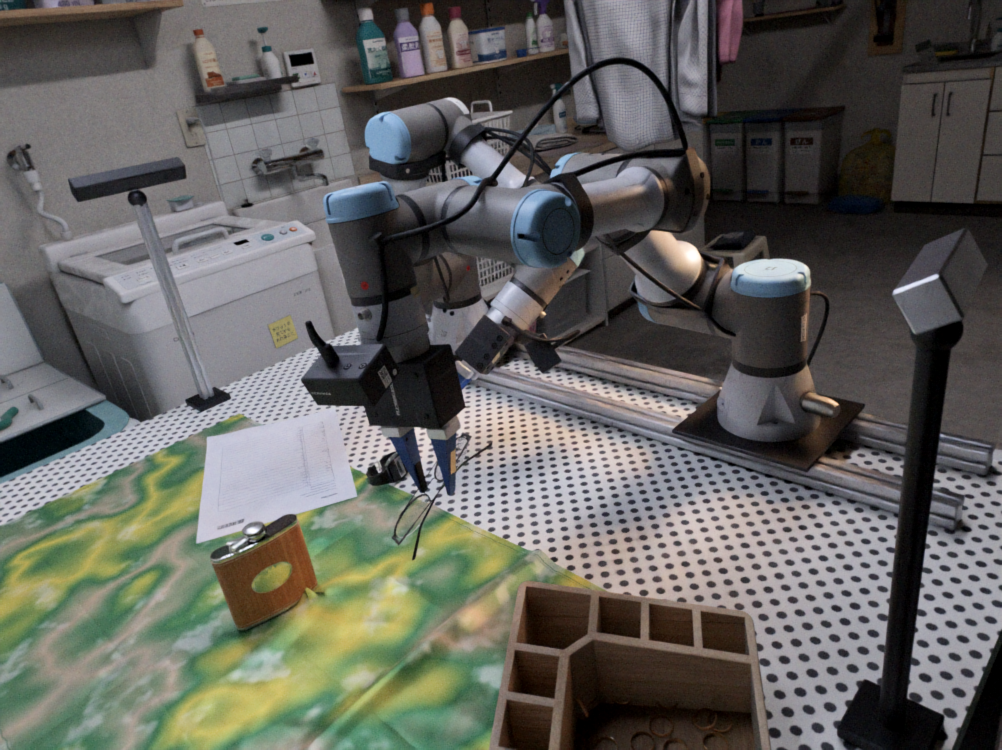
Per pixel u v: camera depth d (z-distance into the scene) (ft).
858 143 16.426
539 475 3.220
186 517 3.295
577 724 2.033
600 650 1.997
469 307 4.228
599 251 11.123
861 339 9.977
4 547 3.285
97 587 2.927
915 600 1.702
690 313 3.028
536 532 2.860
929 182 14.145
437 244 2.177
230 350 6.585
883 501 2.693
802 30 16.290
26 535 3.350
